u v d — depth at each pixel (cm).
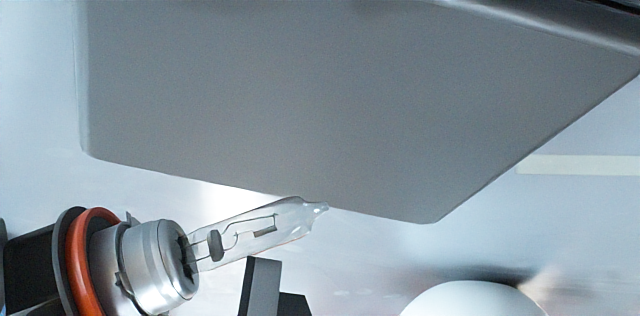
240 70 20.4
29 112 28.5
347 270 43.5
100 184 34.8
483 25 17.3
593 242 34.8
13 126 29.8
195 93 21.8
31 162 33.2
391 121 22.1
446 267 40.9
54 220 40.7
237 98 21.8
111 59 20.6
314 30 18.2
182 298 13.9
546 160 27.5
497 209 32.4
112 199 36.6
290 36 18.6
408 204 28.0
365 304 50.5
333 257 41.4
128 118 23.9
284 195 28.6
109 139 25.5
